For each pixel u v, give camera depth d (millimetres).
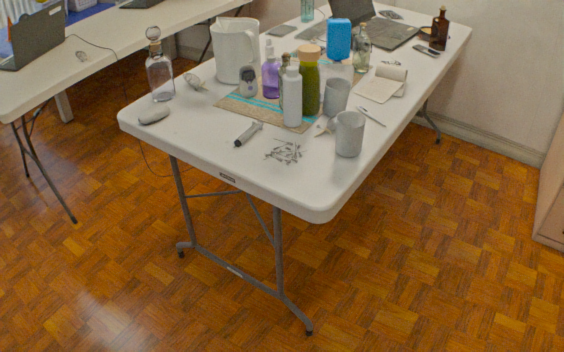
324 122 1115
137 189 2003
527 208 1826
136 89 2861
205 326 1412
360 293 1516
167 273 1601
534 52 1741
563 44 1609
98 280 1557
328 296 1512
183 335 1378
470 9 1830
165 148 1088
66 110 2487
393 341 1342
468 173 2052
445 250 1658
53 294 1481
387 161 2142
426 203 1888
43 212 1868
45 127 2522
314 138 1057
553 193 1516
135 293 1517
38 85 1413
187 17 1903
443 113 2289
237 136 1070
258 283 1373
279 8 2504
